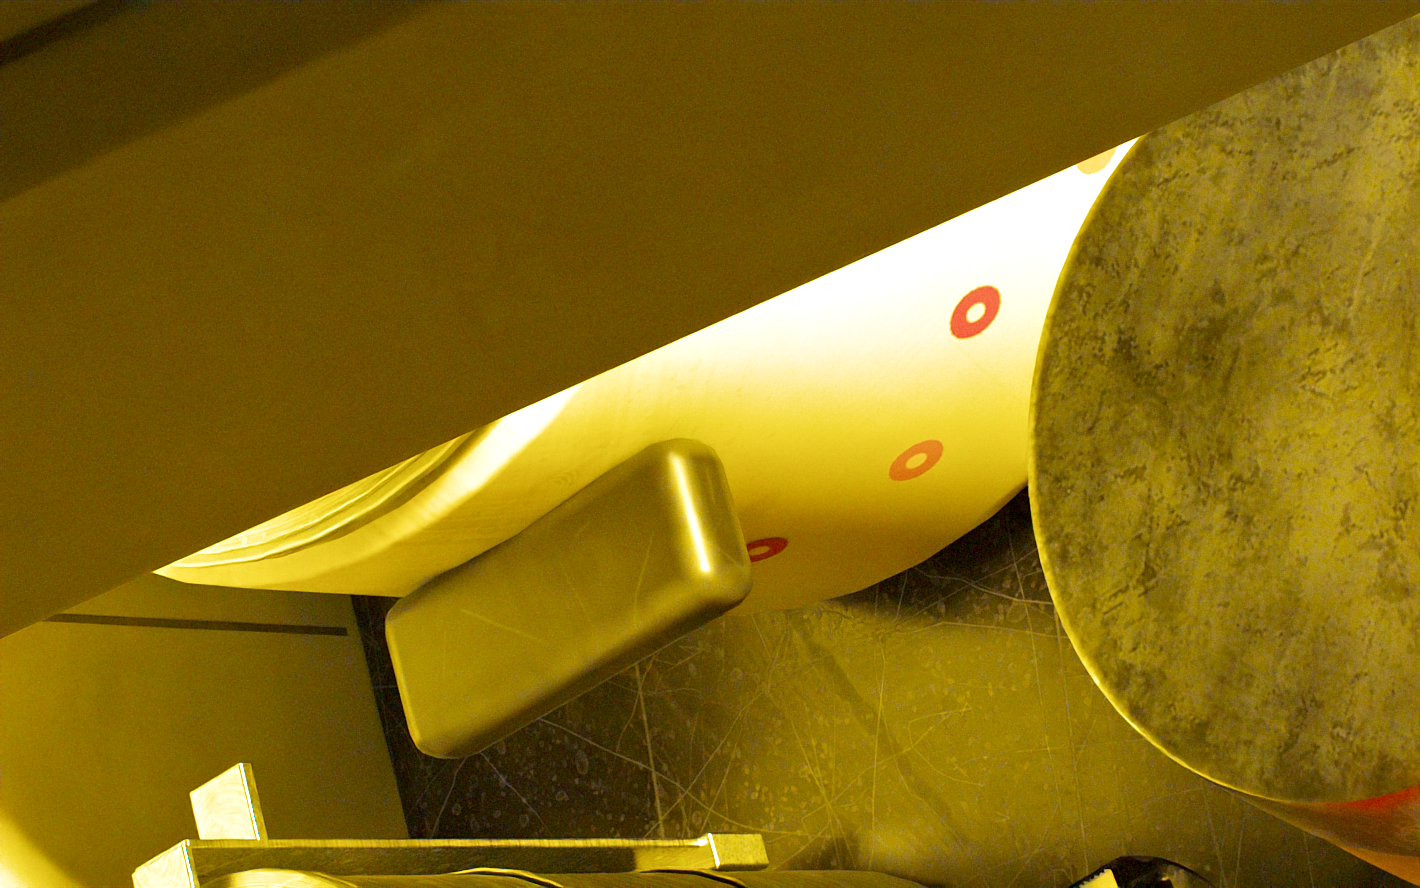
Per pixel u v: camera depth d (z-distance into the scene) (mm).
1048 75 102
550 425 640
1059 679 766
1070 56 102
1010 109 103
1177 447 532
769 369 659
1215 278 532
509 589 672
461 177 95
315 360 101
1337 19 106
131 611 871
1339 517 511
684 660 838
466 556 679
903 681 794
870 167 103
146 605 875
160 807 852
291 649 900
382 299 99
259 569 684
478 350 104
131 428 100
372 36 88
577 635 660
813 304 654
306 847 714
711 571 643
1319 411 515
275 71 88
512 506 661
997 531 780
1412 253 508
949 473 715
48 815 830
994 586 779
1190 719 524
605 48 92
